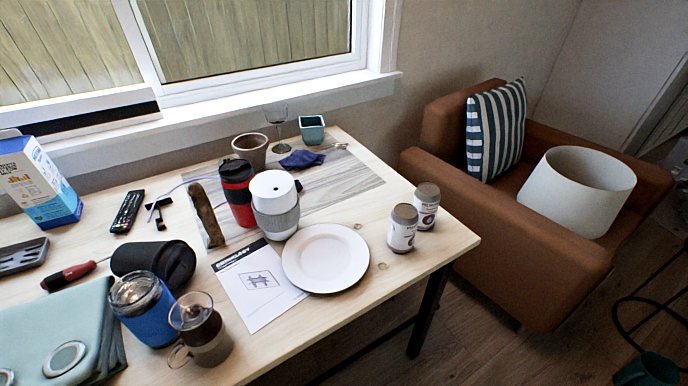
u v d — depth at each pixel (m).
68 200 0.803
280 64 1.170
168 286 0.613
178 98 1.039
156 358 0.554
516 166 1.566
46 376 0.480
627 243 1.744
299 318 0.613
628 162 1.311
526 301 1.131
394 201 0.891
